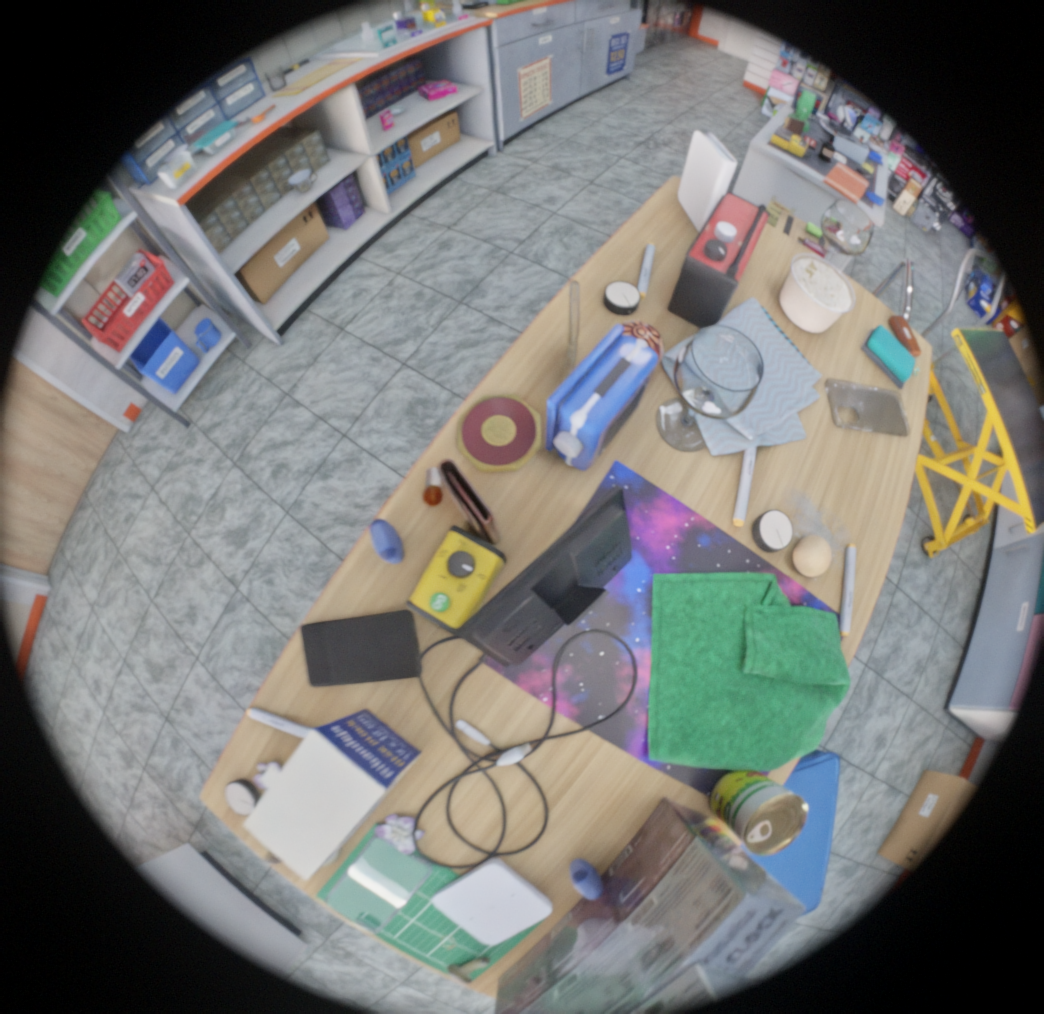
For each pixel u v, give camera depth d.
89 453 1.499
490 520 0.429
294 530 1.484
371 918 0.402
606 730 0.474
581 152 1.990
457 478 0.493
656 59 2.497
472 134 1.888
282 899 1.110
